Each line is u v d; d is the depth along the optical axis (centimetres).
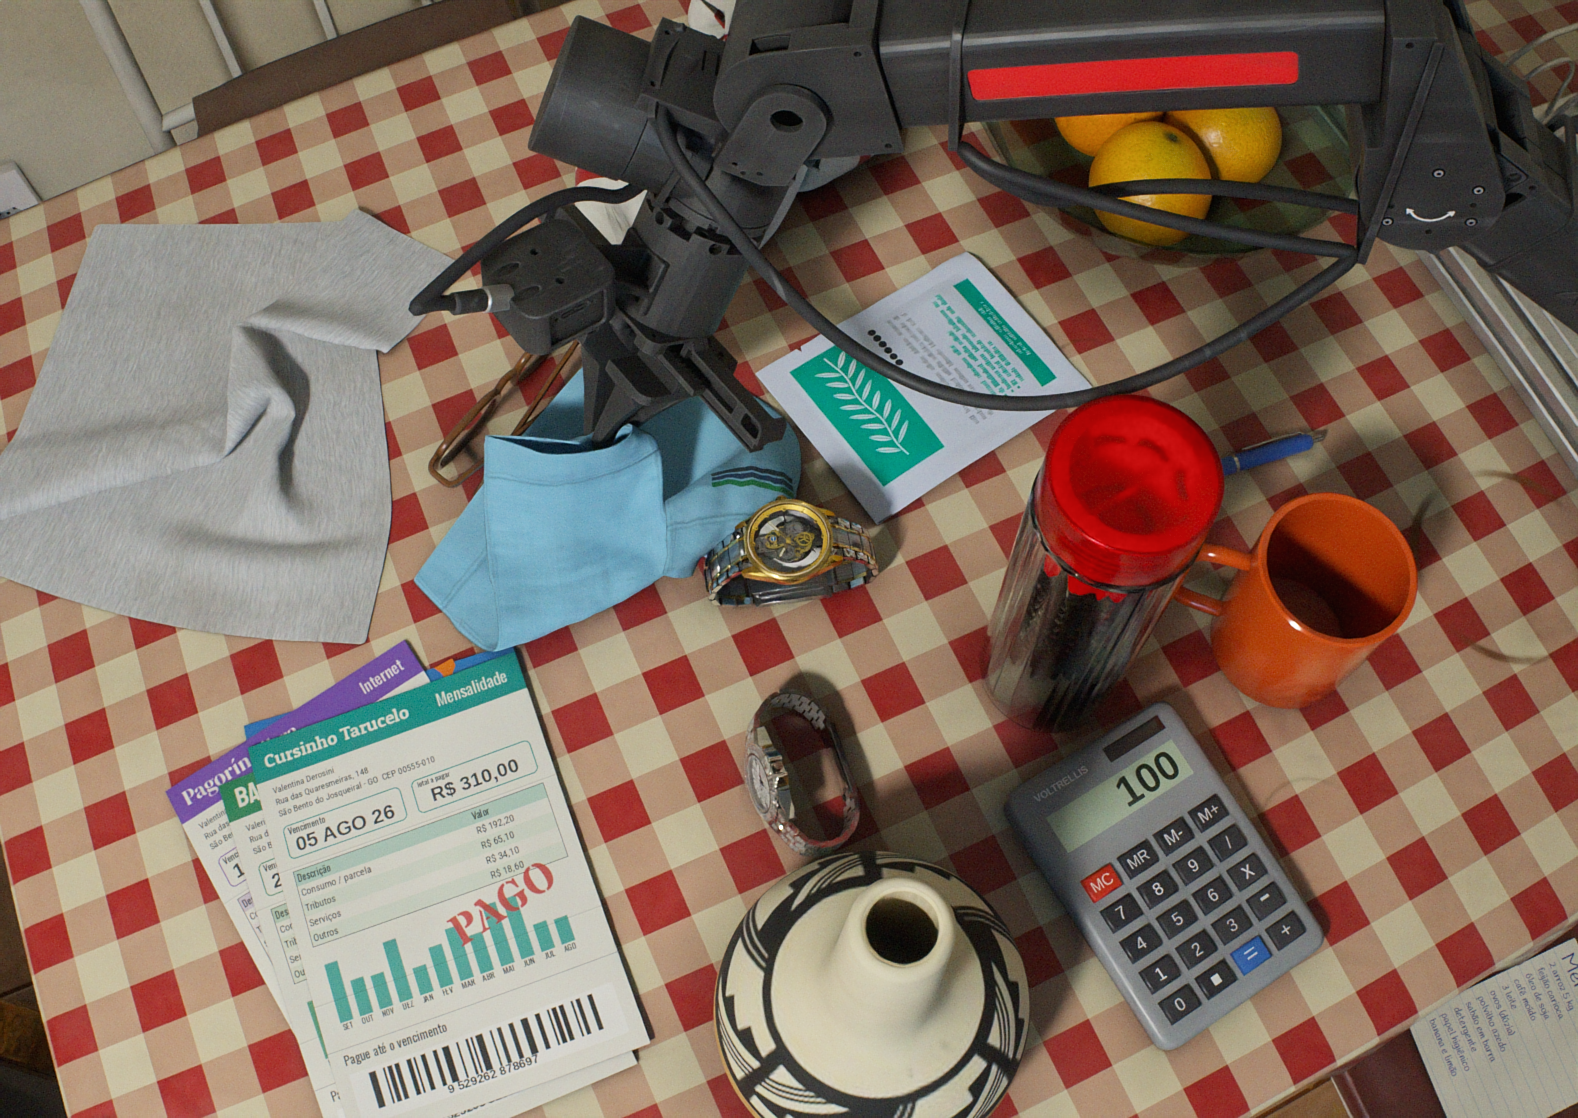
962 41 49.5
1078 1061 62.8
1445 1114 87.1
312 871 66.6
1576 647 71.3
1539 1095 86.9
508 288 57.2
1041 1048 63.1
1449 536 74.3
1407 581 63.1
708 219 60.0
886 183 85.0
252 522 74.7
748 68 51.7
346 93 89.2
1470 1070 87.9
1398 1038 89.4
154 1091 62.2
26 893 66.3
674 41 56.6
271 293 82.0
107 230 84.5
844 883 56.5
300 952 64.9
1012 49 49.2
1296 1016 63.4
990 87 51.3
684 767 69.3
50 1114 118.6
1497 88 51.9
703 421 77.2
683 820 68.1
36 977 64.6
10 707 70.7
